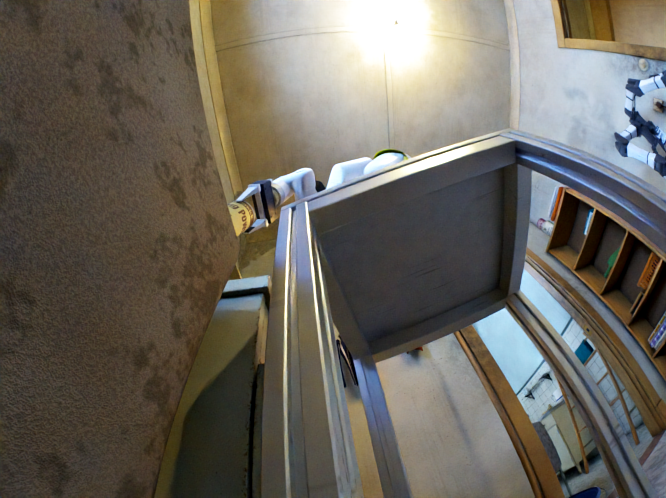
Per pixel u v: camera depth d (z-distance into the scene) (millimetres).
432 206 378
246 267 2030
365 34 1618
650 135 508
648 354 601
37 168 60
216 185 285
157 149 166
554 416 1372
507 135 311
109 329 103
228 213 318
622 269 1062
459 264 448
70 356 71
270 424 111
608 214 1026
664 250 92
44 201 66
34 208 60
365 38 1636
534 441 641
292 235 293
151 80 148
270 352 153
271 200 710
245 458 178
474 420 834
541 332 369
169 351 155
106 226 112
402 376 1095
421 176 311
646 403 422
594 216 1166
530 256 1681
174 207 191
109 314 106
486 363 1041
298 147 2052
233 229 331
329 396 118
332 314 416
